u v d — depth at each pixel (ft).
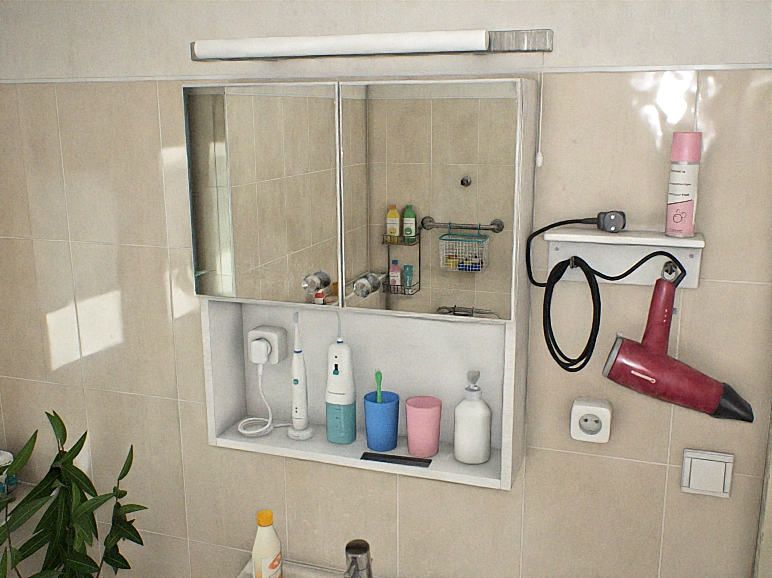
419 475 4.587
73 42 5.278
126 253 5.500
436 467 4.581
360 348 4.990
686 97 4.110
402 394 4.961
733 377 4.331
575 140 4.341
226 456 5.588
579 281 4.498
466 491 5.020
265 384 5.284
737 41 3.979
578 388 4.634
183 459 5.721
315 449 4.832
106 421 5.886
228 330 5.069
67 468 5.522
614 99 4.229
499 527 4.997
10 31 5.427
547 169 4.424
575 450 4.721
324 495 5.383
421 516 5.167
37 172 5.606
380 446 4.778
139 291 5.532
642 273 4.335
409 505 5.180
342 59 4.684
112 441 5.908
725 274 4.232
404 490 5.168
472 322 4.705
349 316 4.968
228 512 5.688
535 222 4.510
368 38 3.970
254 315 5.197
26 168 5.630
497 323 4.233
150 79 5.140
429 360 4.850
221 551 5.787
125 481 5.950
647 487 4.623
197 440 5.642
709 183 4.162
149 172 5.296
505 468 4.398
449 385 4.842
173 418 5.672
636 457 4.607
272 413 5.315
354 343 4.997
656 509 4.634
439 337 4.796
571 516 4.820
